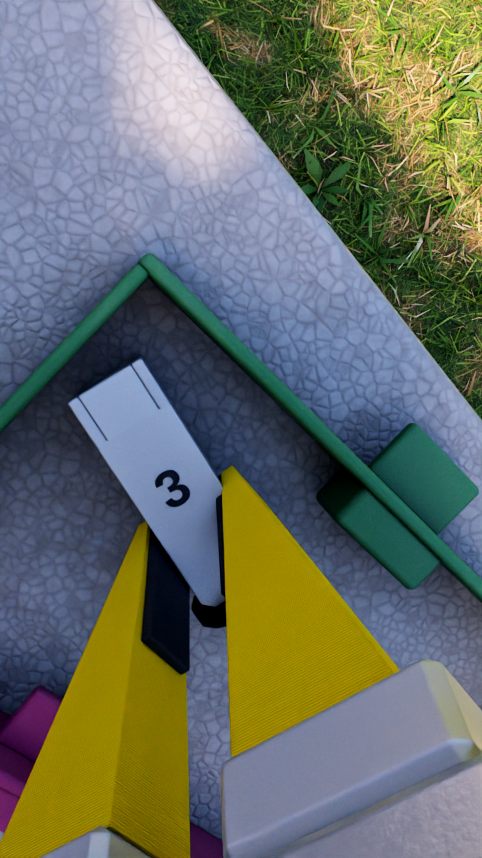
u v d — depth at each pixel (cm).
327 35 81.5
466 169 87.8
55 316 13.2
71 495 14.0
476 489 14.4
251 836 6.6
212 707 15.6
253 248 13.5
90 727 9.8
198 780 15.9
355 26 82.8
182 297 11.7
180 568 12.8
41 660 14.6
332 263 13.9
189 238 13.3
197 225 13.3
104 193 12.8
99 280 13.2
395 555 13.6
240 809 6.9
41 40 12.1
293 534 15.0
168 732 10.2
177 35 12.7
